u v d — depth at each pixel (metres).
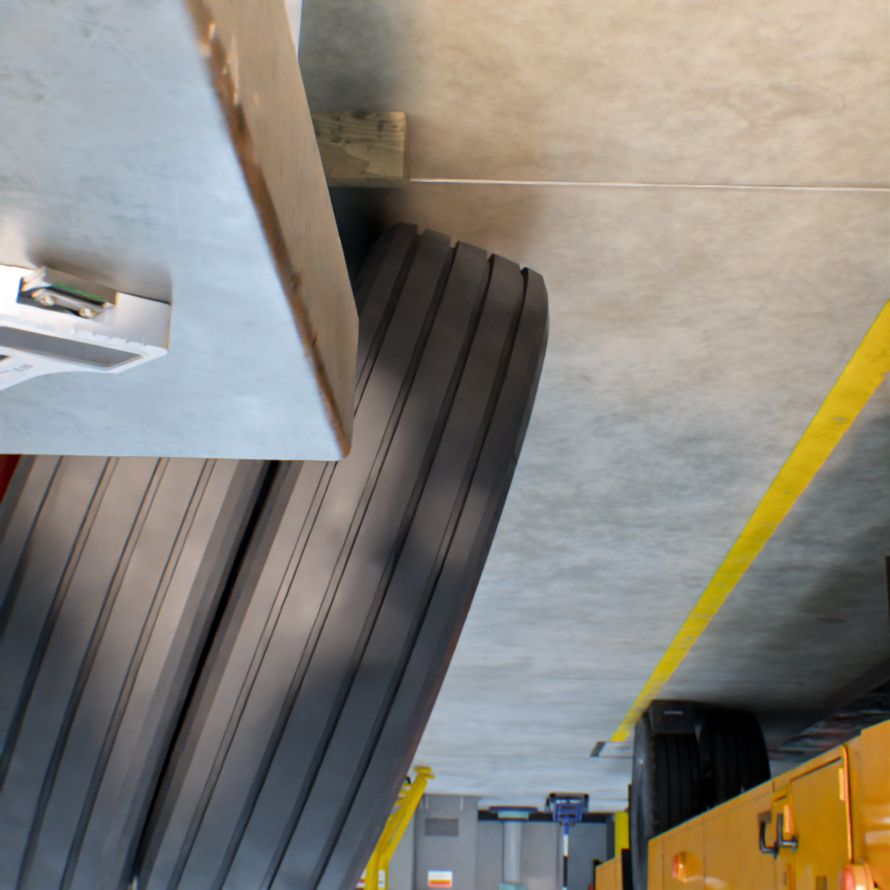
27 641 1.750
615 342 2.843
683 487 3.788
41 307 0.303
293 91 0.301
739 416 3.244
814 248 2.426
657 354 2.898
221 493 1.808
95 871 1.836
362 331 1.902
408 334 1.917
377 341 1.912
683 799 7.365
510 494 3.888
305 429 0.398
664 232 2.382
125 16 0.215
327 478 1.808
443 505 1.812
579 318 2.733
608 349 2.879
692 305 2.663
